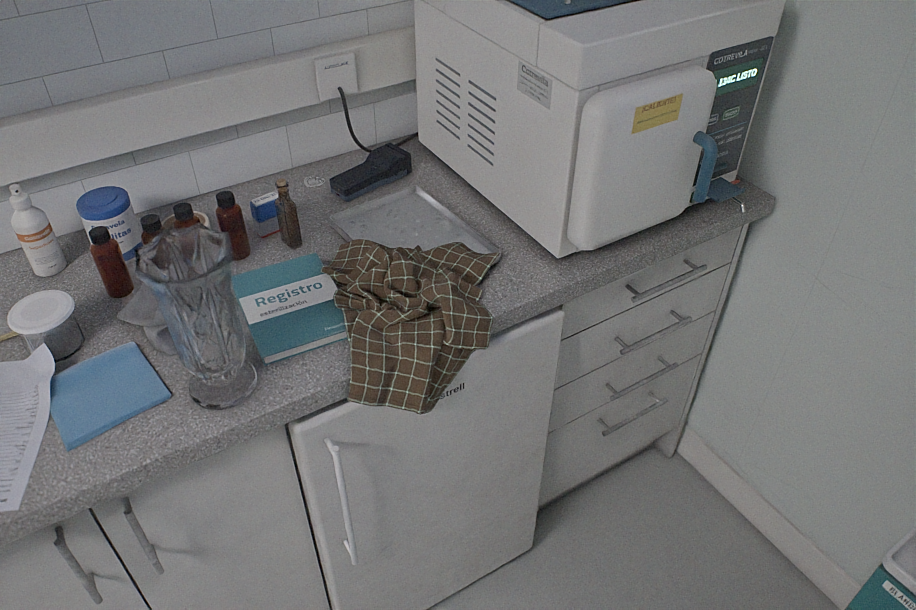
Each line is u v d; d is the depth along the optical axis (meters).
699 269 1.458
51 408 1.019
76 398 1.034
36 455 0.963
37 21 1.125
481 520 1.576
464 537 1.579
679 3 1.166
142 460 0.960
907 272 1.307
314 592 1.453
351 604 1.480
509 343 1.250
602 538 1.886
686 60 1.161
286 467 1.181
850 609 1.025
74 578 1.064
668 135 1.163
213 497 1.128
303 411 1.066
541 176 1.229
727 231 1.435
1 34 1.108
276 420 1.046
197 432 0.997
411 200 1.436
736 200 1.384
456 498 1.461
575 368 1.499
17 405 1.029
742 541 1.880
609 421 1.728
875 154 1.283
